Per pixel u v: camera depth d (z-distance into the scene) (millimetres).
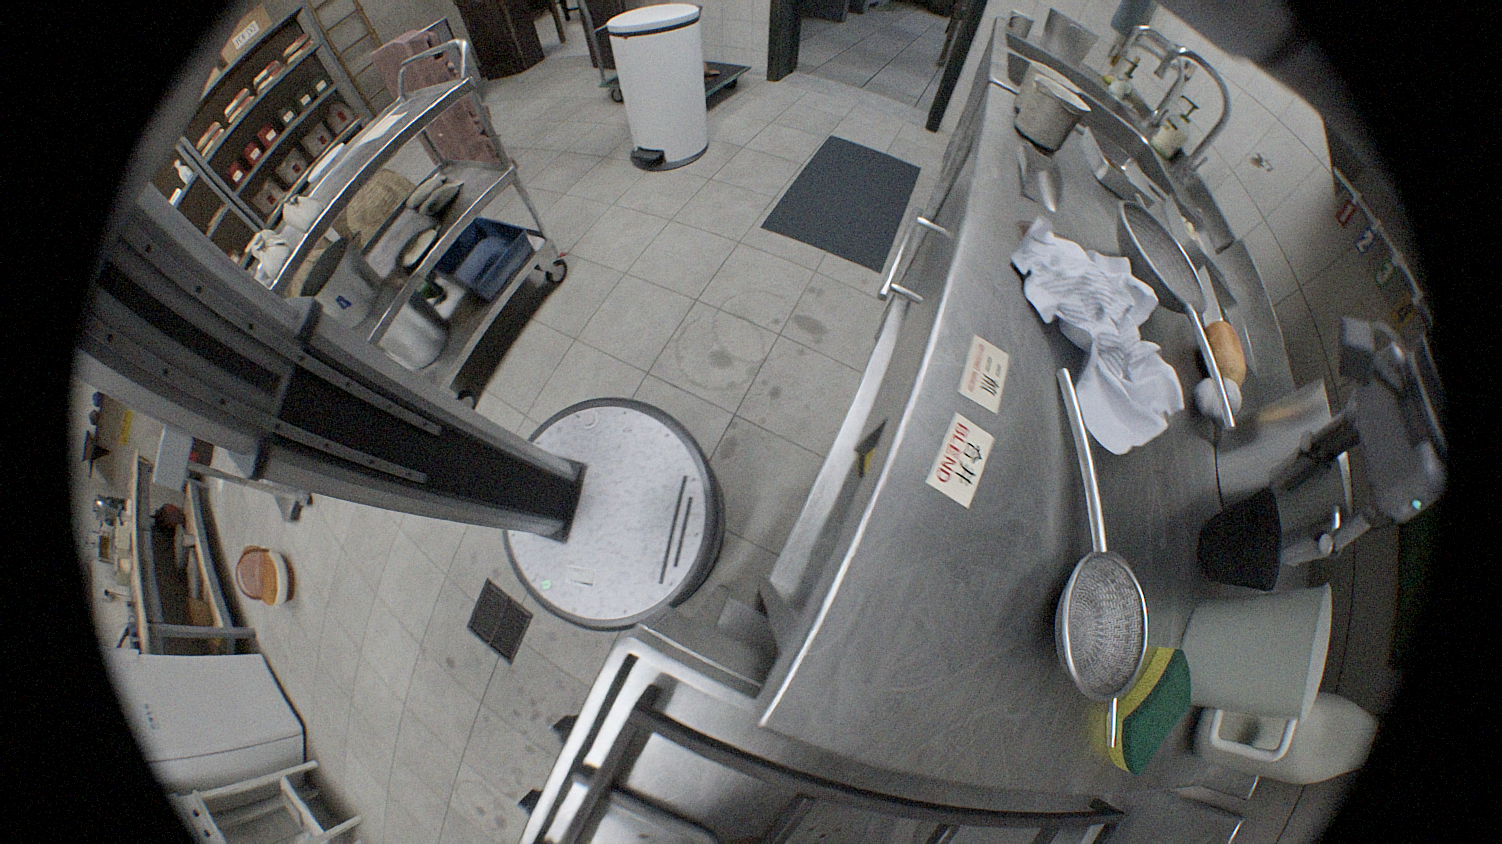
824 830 245
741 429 1102
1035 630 182
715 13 1341
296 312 157
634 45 854
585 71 1839
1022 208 283
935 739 165
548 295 1223
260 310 114
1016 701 169
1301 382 160
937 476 206
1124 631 159
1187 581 186
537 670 888
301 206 310
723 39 1513
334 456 217
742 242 1296
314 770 550
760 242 1298
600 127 1552
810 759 270
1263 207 189
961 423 216
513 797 743
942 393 222
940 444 213
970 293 245
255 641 690
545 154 1492
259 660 613
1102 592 178
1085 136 340
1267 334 225
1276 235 174
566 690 878
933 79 1906
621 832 237
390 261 689
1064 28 508
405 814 620
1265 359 231
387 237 720
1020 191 292
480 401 1107
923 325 269
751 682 301
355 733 702
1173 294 207
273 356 137
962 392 221
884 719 170
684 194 1371
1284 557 88
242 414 110
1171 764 133
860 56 1951
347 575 900
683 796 255
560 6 2942
